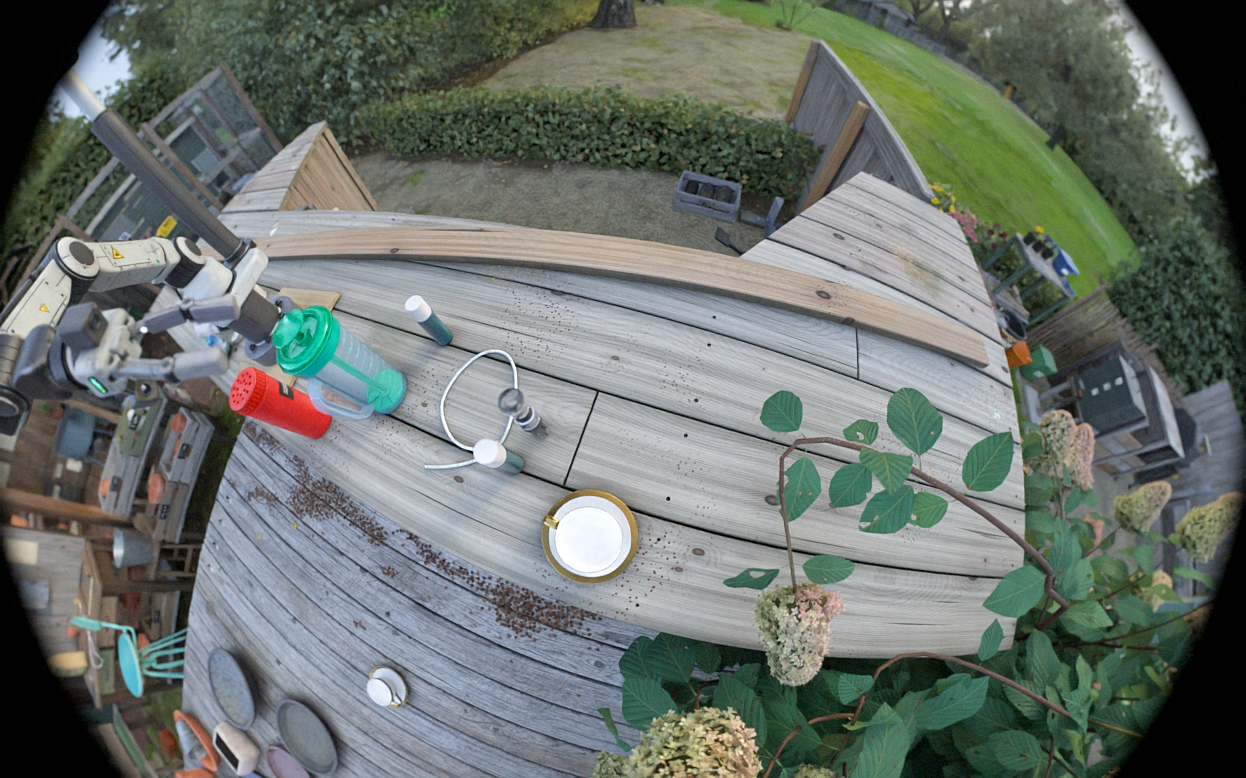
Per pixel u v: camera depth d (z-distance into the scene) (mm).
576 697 583
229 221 826
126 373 74
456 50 3240
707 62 3677
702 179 2175
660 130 2008
